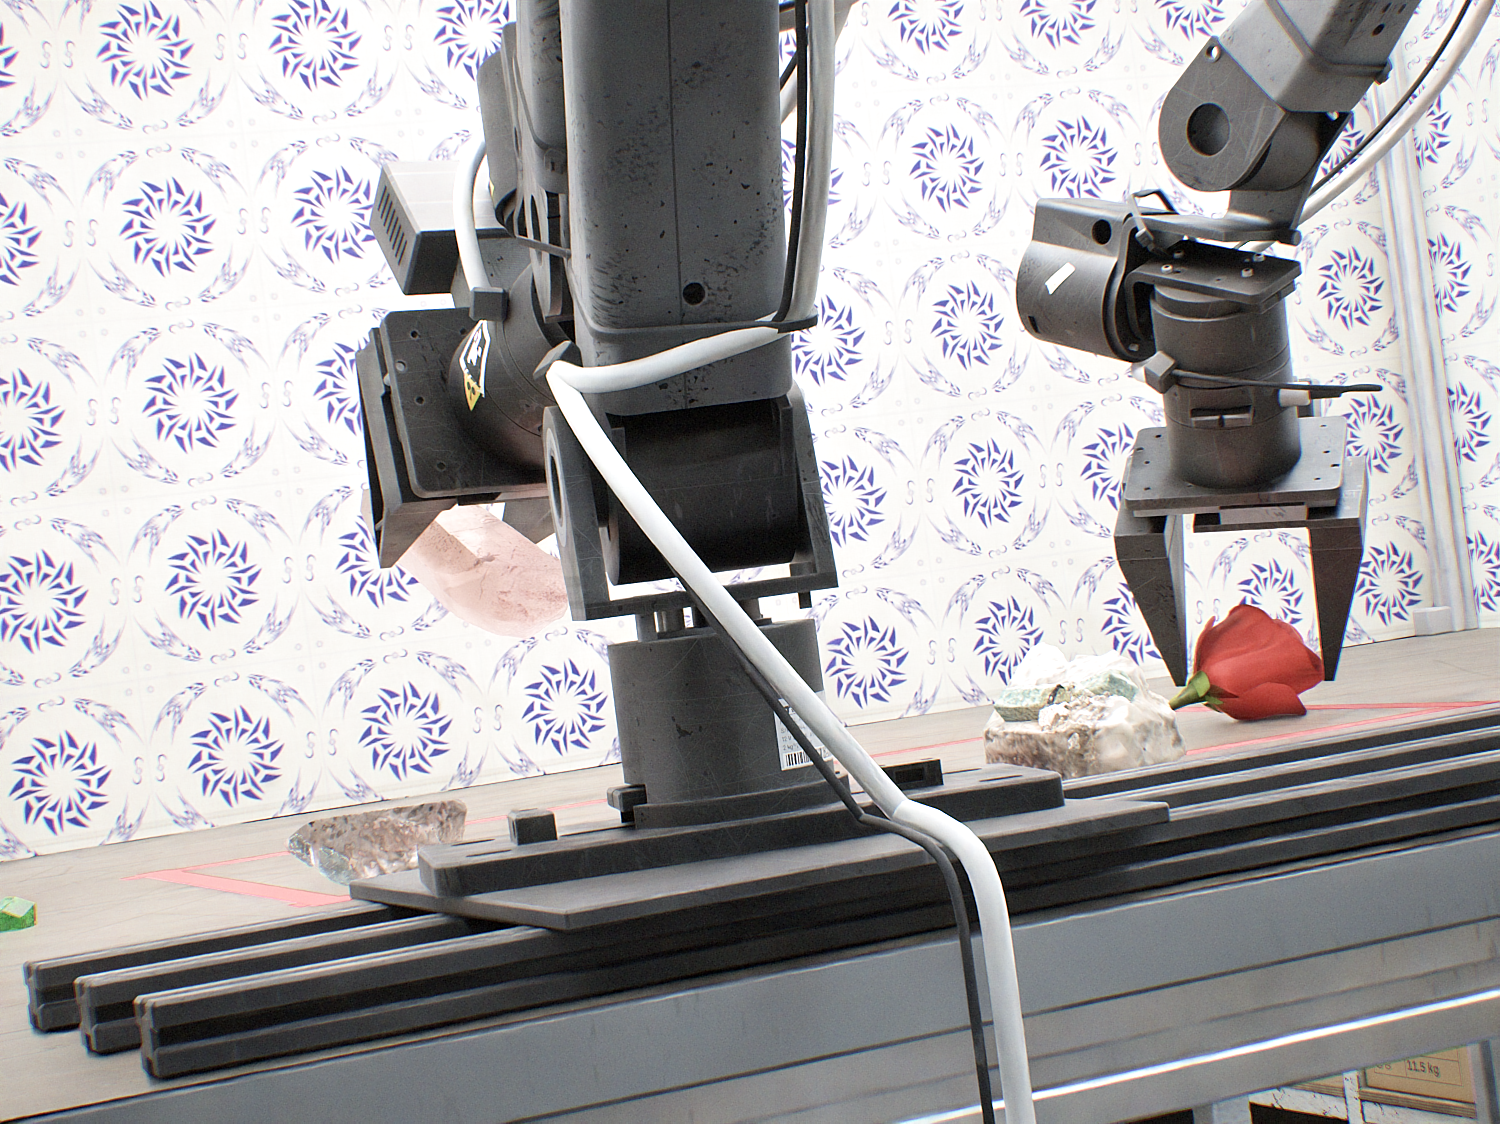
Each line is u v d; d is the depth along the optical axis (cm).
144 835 171.2
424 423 114.8
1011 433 195.7
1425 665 175.6
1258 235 142.4
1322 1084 371.5
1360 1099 365.5
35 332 170.2
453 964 81.1
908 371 192.4
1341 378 207.0
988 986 86.3
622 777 169.6
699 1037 82.6
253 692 174.5
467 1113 79.7
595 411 93.8
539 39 94.3
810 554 92.8
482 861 88.3
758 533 93.0
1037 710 127.7
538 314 107.9
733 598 91.7
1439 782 94.7
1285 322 143.0
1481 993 94.8
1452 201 204.7
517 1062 80.4
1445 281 206.0
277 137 176.9
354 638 177.0
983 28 196.8
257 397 175.6
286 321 176.5
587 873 88.9
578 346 94.0
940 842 81.8
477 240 117.8
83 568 170.6
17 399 169.5
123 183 172.8
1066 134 199.0
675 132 87.6
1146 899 88.8
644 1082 81.8
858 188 192.1
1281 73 136.8
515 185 109.5
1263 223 145.0
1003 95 197.3
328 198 178.0
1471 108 202.7
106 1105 75.9
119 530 171.6
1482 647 185.4
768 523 92.9
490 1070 80.1
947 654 192.1
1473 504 205.9
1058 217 147.4
